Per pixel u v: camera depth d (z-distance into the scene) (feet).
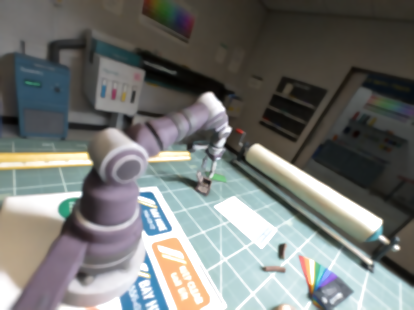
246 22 11.094
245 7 10.524
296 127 10.690
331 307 1.588
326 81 9.586
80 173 1.961
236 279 1.552
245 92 12.998
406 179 16.683
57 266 0.809
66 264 0.828
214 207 2.295
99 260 0.960
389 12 7.500
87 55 6.893
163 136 0.945
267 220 2.469
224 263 1.645
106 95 6.585
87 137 8.445
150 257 1.445
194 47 10.001
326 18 9.448
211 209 2.239
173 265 1.455
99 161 0.809
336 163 20.981
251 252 1.874
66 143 2.326
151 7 7.898
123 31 7.775
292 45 10.660
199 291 1.358
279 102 11.308
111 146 0.814
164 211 1.924
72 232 0.961
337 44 9.183
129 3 7.403
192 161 3.188
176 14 8.612
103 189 0.876
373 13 7.947
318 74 9.822
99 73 6.111
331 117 9.880
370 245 9.340
